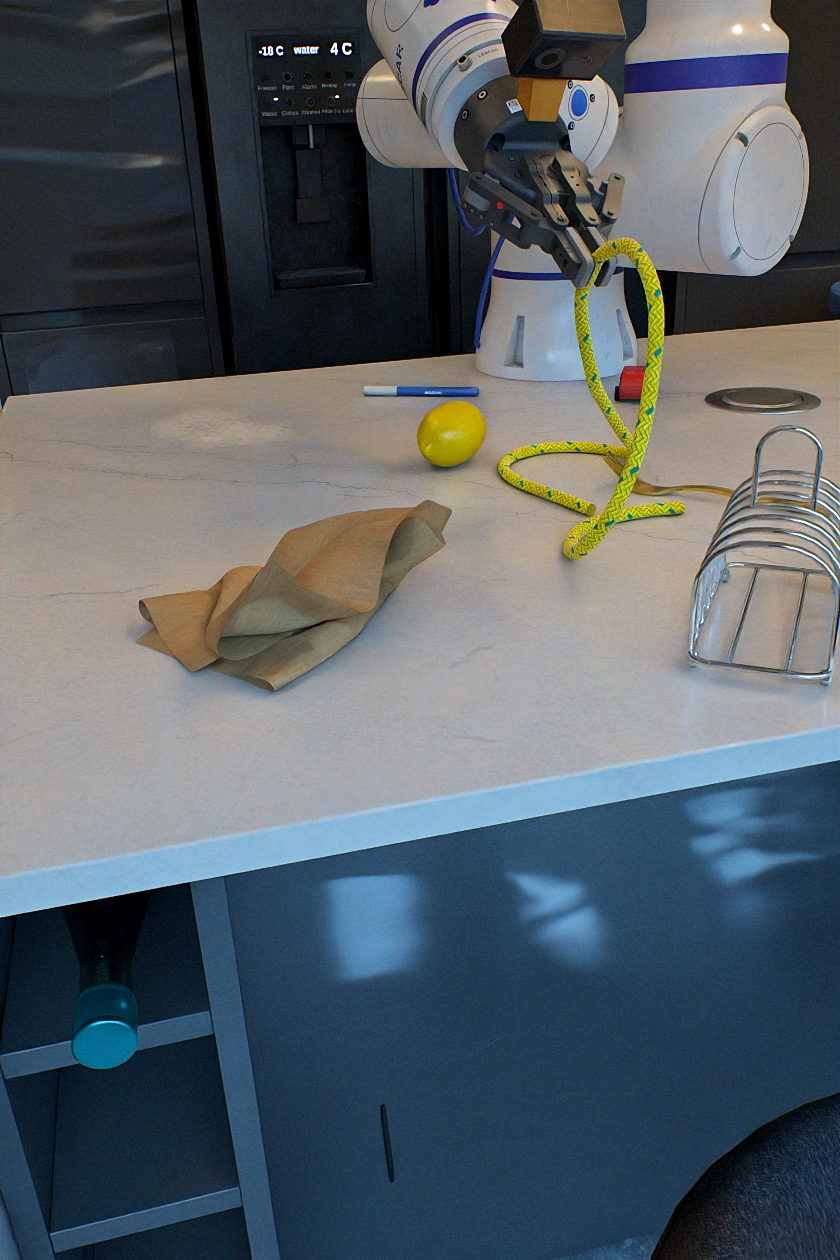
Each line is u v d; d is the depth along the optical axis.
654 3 1.017
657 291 0.643
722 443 0.976
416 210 2.080
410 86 0.813
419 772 0.500
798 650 0.597
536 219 0.716
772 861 1.053
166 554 0.776
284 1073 1.009
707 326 2.481
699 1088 1.170
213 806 0.482
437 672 0.591
